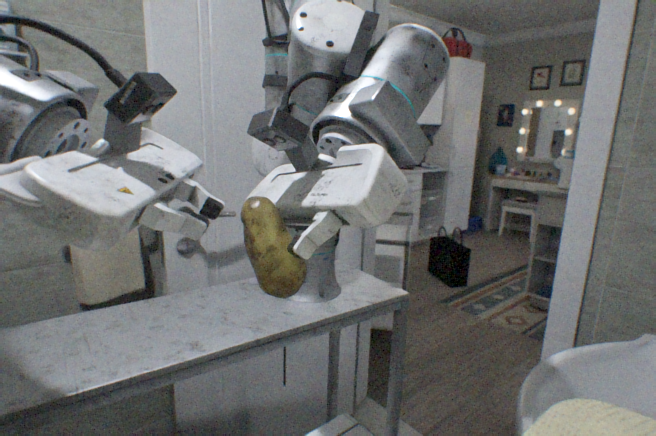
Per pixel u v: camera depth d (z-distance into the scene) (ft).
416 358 7.246
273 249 1.160
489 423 5.666
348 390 5.575
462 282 10.652
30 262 3.214
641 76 2.834
